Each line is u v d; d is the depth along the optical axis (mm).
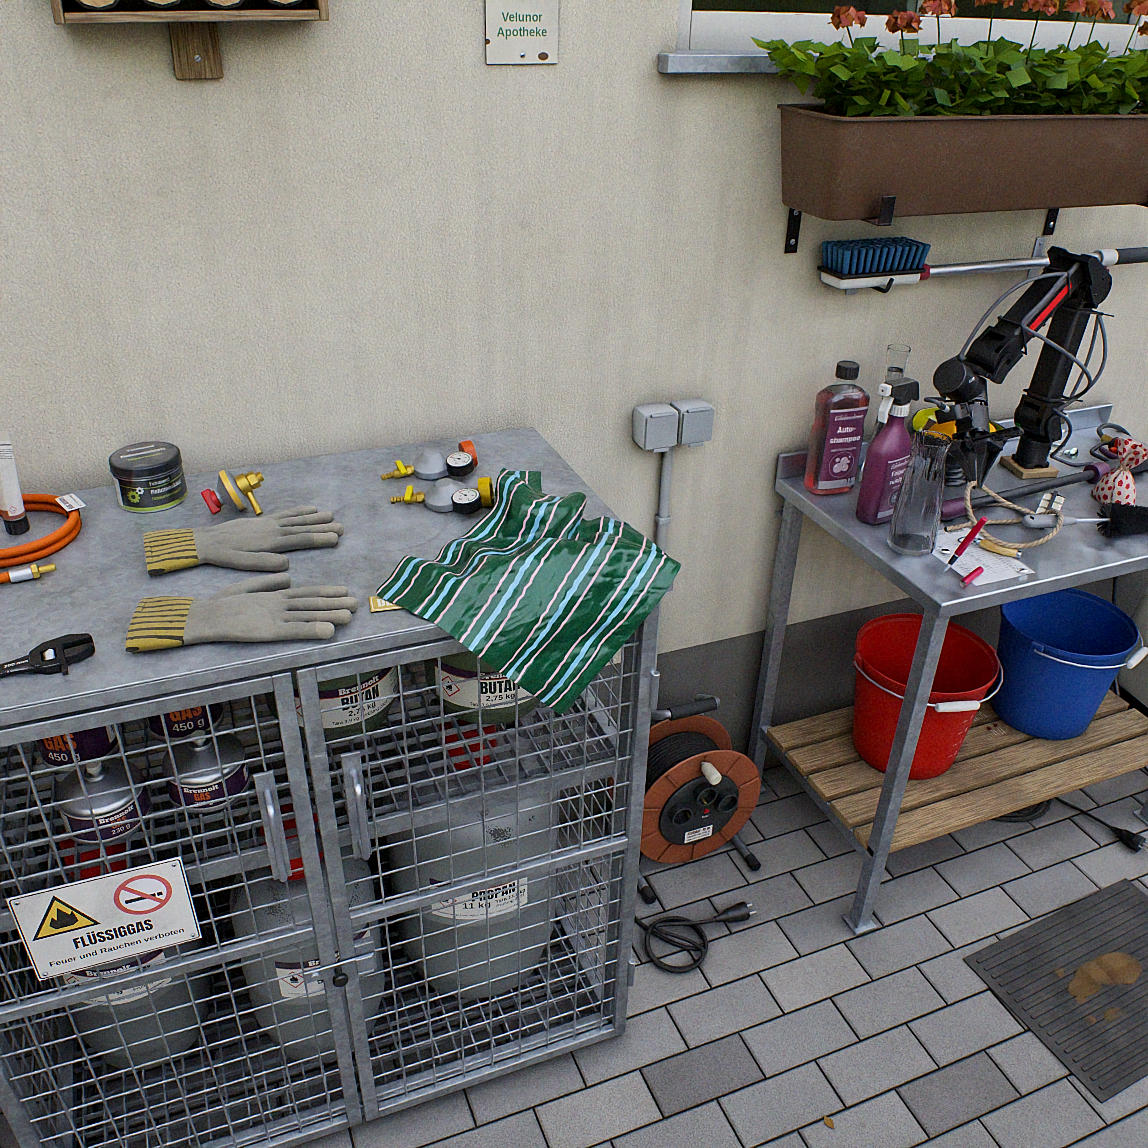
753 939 2004
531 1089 1722
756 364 1856
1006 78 1579
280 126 1369
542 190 1549
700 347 1793
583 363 1722
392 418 1641
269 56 1322
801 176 1546
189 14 1182
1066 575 1682
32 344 1384
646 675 1373
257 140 1367
